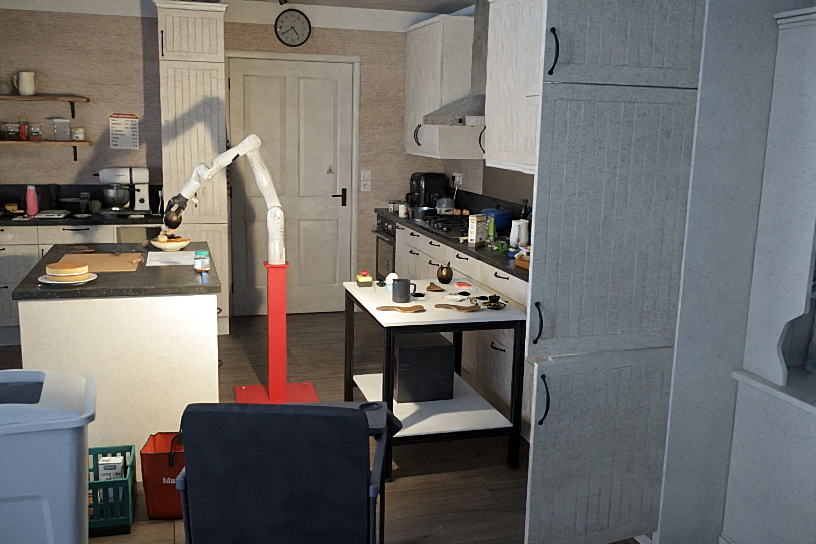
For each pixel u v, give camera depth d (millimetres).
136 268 3830
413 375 4001
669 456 2878
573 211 2584
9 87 5694
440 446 4067
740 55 2651
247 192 6467
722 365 2870
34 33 5797
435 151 5939
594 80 2520
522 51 4442
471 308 3744
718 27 2607
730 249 2785
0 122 5841
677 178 2689
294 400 4646
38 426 2311
